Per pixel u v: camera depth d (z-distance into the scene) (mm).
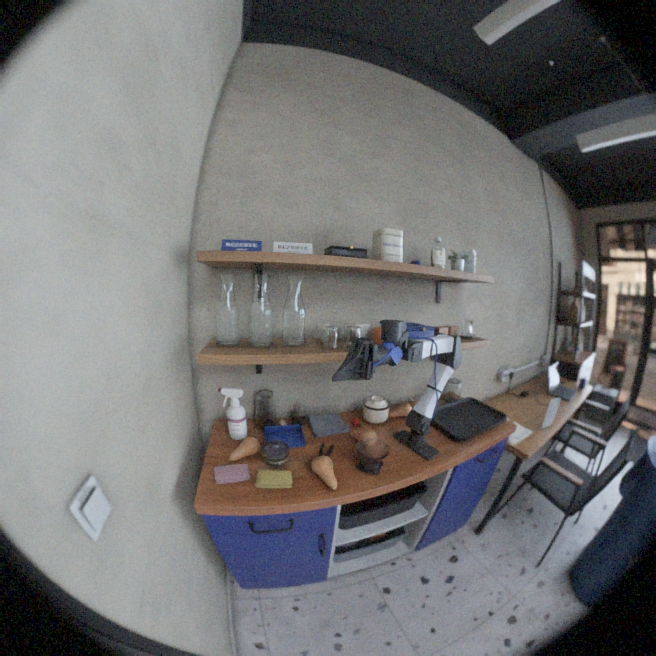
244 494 502
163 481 419
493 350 1314
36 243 126
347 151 939
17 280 101
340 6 583
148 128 323
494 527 795
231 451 690
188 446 682
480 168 1176
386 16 624
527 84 757
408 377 1126
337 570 669
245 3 438
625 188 951
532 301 1438
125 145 267
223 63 614
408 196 1038
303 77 836
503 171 1253
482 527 787
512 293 1333
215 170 803
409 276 1000
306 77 840
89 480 164
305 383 985
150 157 377
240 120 797
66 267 192
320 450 734
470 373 1264
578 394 1062
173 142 472
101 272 284
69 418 173
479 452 677
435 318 1137
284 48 778
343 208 959
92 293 261
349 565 699
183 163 590
